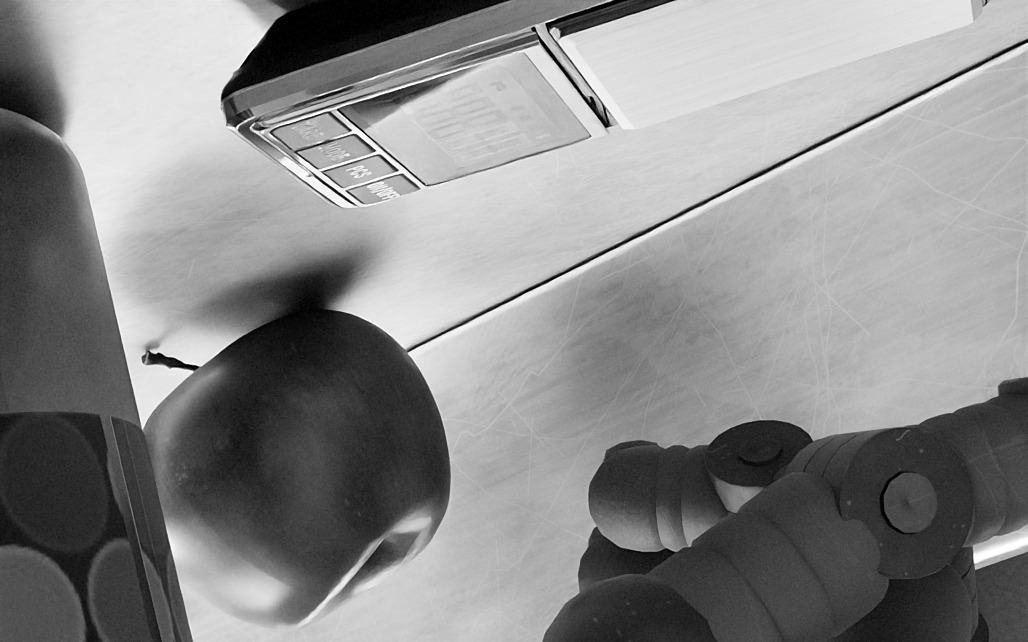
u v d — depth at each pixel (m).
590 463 0.561
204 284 0.500
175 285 0.495
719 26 0.361
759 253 0.527
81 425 0.358
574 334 0.563
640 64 0.368
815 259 0.517
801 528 0.235
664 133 0.482
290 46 0.358
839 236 0.513
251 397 0.507
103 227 0.447
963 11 0.384
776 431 0.279
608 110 0.395
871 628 0.247
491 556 0.583
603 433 0.558
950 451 0.240
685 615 0.230
